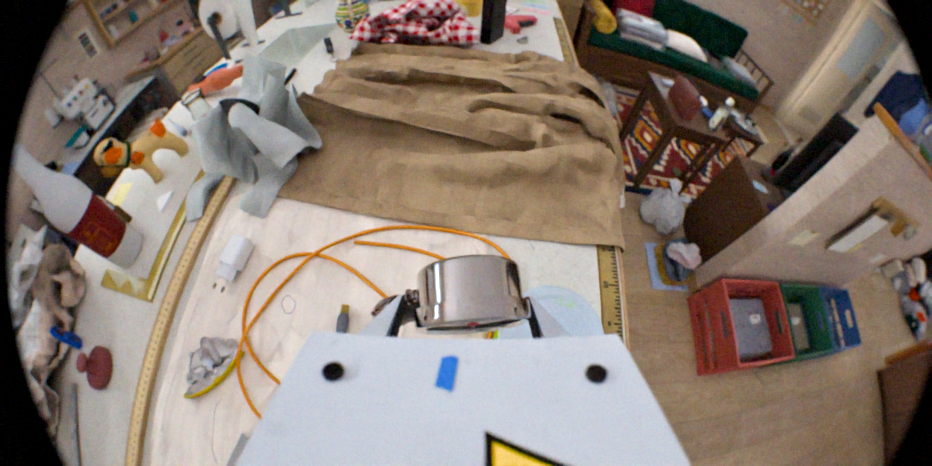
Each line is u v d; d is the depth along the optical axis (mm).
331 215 380
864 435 754
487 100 451
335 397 62
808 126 2358
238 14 531
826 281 1080
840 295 1111
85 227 212
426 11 569
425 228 373
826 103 1996
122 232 285
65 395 169
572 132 482
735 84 1860
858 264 867
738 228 1074
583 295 345
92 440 158
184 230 353
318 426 54
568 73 544
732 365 906
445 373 72
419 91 524
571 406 63
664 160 1792
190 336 276
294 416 55
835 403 930
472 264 122
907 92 692
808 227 723
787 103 2293
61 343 201
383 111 410
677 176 1726
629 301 1286
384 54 588
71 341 200
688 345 1180
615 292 347
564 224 388
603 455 50
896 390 717
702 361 1097
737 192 1089
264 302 313
